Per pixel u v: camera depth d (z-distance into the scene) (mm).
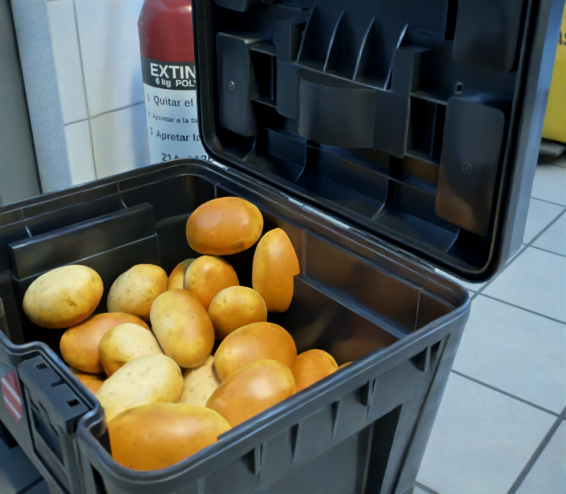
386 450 651
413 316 680
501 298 1099
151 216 864
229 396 639
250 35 825
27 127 1284
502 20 556
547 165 1585
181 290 746
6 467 788
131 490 442
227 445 465
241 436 471
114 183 853
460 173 632
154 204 895
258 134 887
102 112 1248
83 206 831
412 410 633
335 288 759
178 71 1100
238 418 635
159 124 1154
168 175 899
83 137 1232
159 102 1135
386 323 713
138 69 1283
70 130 1207
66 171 1240
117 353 697
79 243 813
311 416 529
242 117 857
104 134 1265
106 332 720
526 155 584
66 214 821
